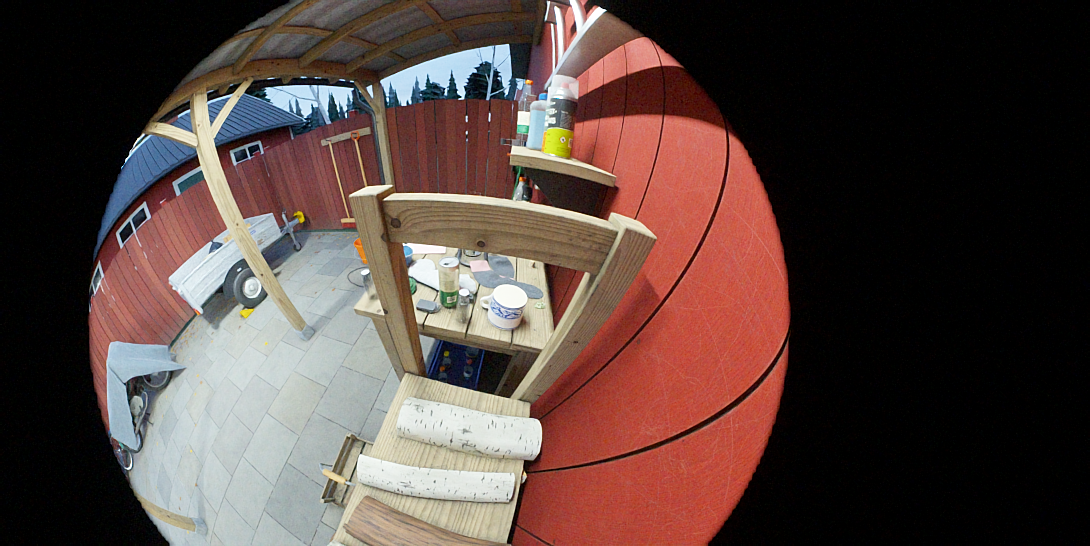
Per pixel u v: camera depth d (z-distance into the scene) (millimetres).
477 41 875
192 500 518
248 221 2208
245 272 1758
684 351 119
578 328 259
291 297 2068
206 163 493
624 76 116
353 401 1272
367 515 282
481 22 517
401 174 2268
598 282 201
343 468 957
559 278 589
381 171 2215
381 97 1515
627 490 128
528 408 462
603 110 241
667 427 115
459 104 1494
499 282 653
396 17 441
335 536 270
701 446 65
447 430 397
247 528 581
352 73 1044
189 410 1060
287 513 737
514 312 484
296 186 2706
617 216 163
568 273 512
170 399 1075
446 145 1876
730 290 65
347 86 1374
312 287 2164
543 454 394
